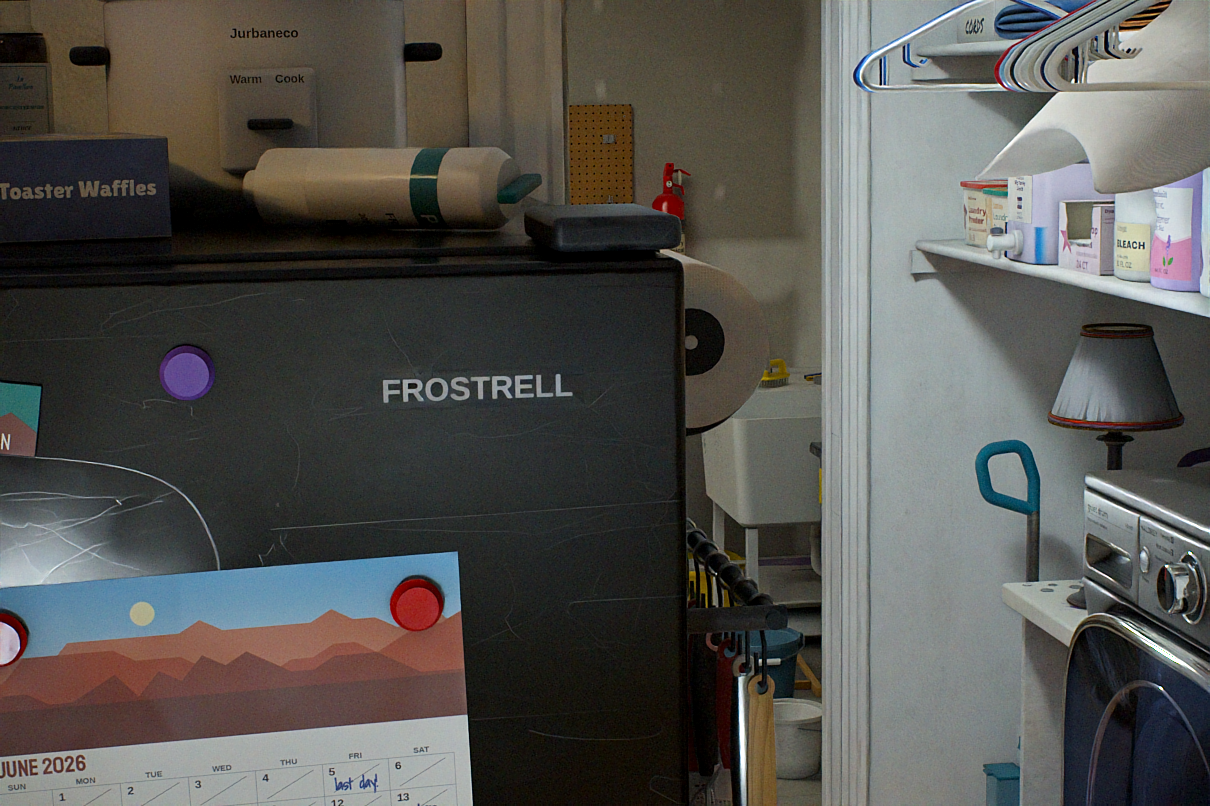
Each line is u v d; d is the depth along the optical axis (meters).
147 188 1.420
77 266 1.280
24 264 1.276
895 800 4.570
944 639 4.538
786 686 6.332
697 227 7.640
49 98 1.828
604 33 7.501
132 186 1.416
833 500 4.508
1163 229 3.278
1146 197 3.416
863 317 4.402
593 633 1.276
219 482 1.231
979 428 4.488
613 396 1.258
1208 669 2.619
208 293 1.216
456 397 1.244
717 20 7.553
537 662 1.273
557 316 1.247
